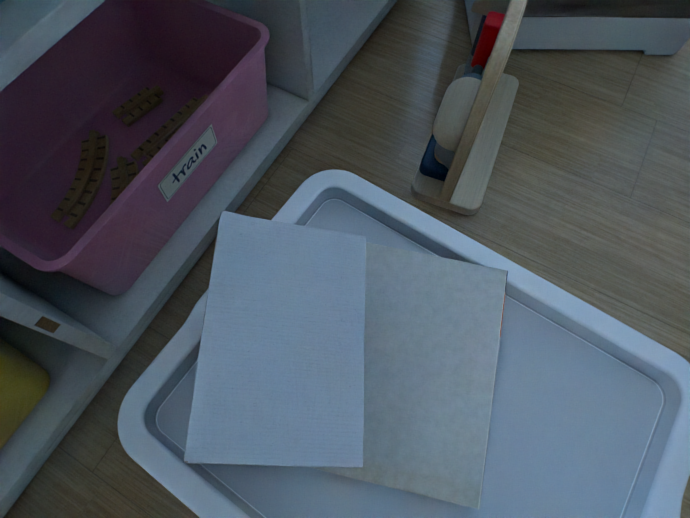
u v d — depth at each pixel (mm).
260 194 744
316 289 285
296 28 605
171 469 363
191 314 419
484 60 672
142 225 542
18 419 510
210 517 349
